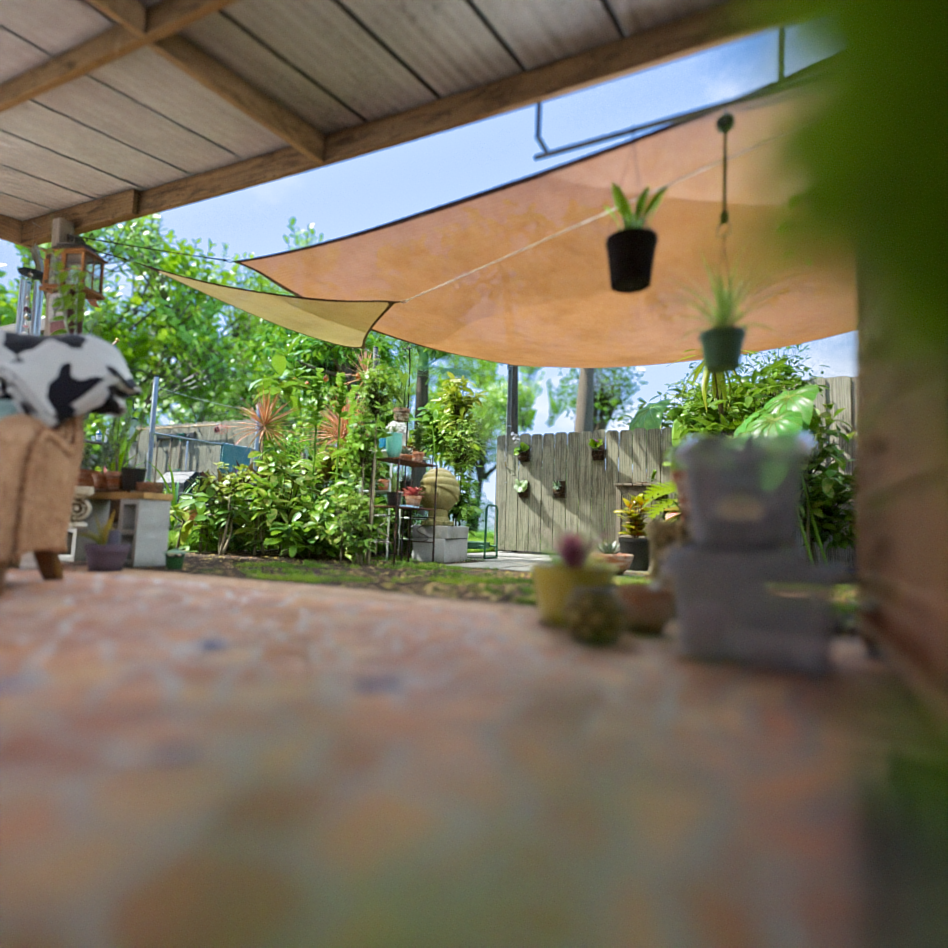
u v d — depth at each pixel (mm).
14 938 434
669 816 634
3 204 4441
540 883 509
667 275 3732
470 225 3570
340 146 3344
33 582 2566
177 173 3900
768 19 279
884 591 1352
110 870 111
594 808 644
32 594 2202
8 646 1348
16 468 2152
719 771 759
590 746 105
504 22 2596
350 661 1277
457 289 4213
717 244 3422
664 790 695
